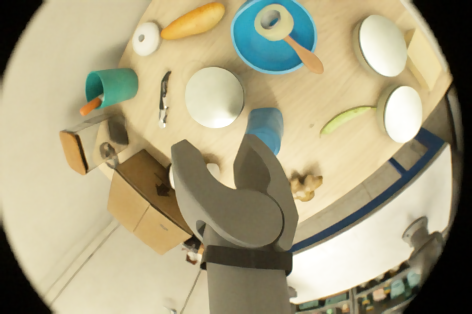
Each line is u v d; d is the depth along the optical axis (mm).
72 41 178
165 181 383
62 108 264
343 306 1106
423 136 243
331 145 280
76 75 247
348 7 167
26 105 156
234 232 103
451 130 585
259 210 117
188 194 117
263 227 109
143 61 307
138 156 376
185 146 153
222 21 240
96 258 919
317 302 1470
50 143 280
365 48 169
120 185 330
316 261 390
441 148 173
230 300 84
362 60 191
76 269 726
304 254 386
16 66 93
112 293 808
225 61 271
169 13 251
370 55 170
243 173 191
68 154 275
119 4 203
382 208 270
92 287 730
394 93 177
